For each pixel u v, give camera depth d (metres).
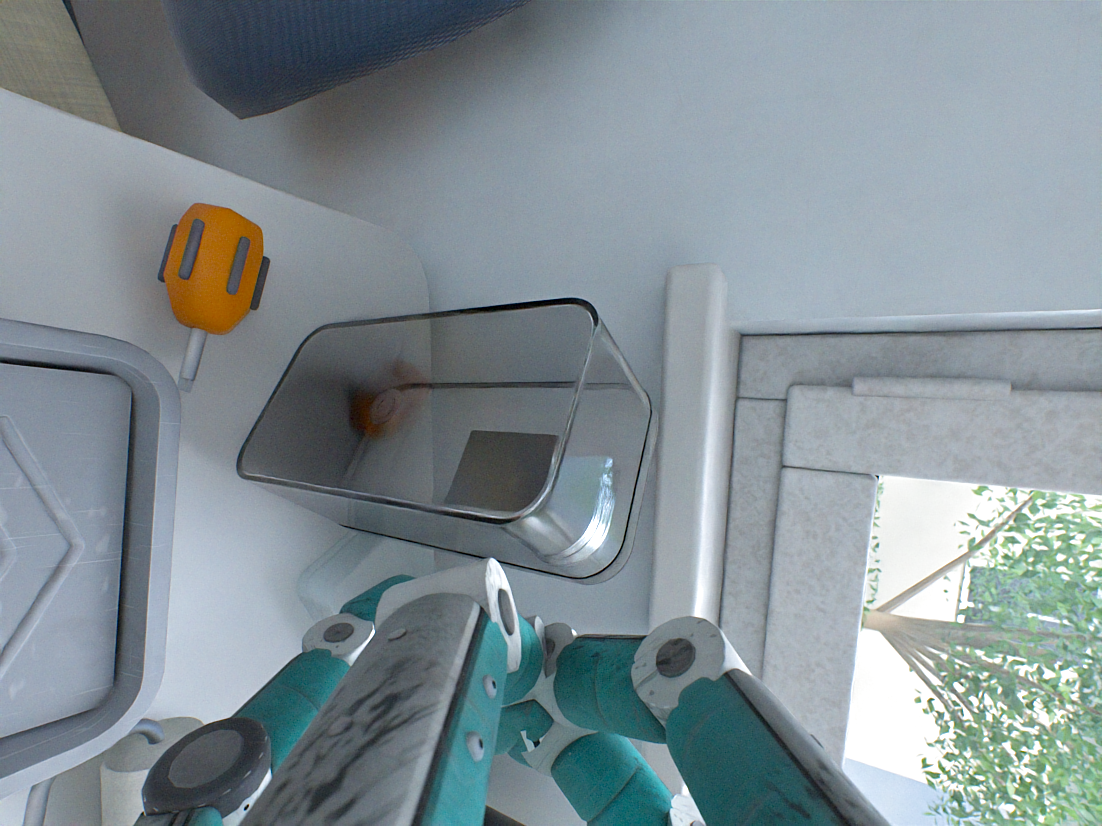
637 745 0.353
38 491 0.157
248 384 0.250
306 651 0.106
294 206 0.264
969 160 0.230
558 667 0.094
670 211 0.297
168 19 0.325
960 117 0.229
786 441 0.348
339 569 0.312
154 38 0.528
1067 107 0.213
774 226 0.271
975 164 0.229
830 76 0.251
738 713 0.064
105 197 0.193
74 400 0.162
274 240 0.256
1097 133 0.209
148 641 0.177
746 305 0.283
